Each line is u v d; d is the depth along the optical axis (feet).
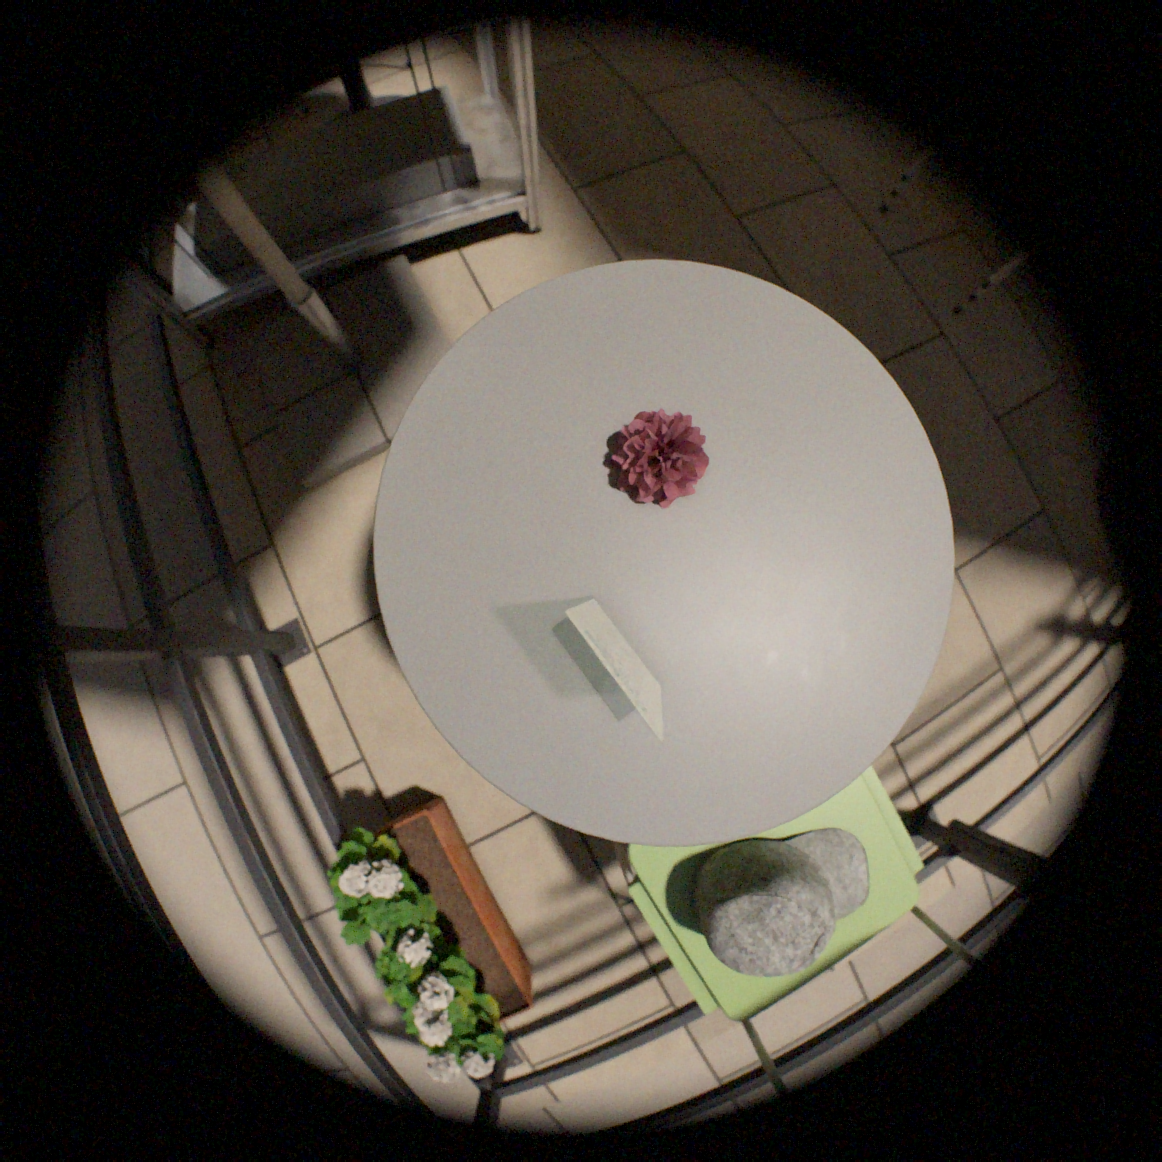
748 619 1.501
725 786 1.437
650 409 1.584
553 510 1.539
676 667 1.481
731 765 1.445
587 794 1.431
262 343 4.033
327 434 3.925
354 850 2.863
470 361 1.601
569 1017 3.524
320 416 3.945
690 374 1.602
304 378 3.989
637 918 3.637
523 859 3.691
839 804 2.302
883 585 1.518
